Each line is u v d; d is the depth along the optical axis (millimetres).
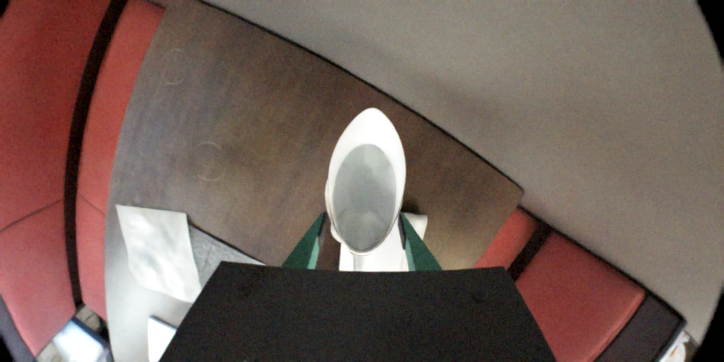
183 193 353
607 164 105
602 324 369
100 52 497
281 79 321
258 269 99
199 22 287
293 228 380
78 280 718
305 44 296
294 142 345
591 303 427
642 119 55
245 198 362
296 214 374
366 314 80
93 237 651
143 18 492
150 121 318
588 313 420
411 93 262
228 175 351
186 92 313
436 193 380
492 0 65
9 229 277
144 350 456
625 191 111
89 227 640
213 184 353
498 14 70
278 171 355
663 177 65
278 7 190
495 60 101
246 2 214
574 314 455
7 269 254
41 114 337
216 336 67
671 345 171
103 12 396
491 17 74
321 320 77
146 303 410
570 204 256
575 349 397
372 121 157
